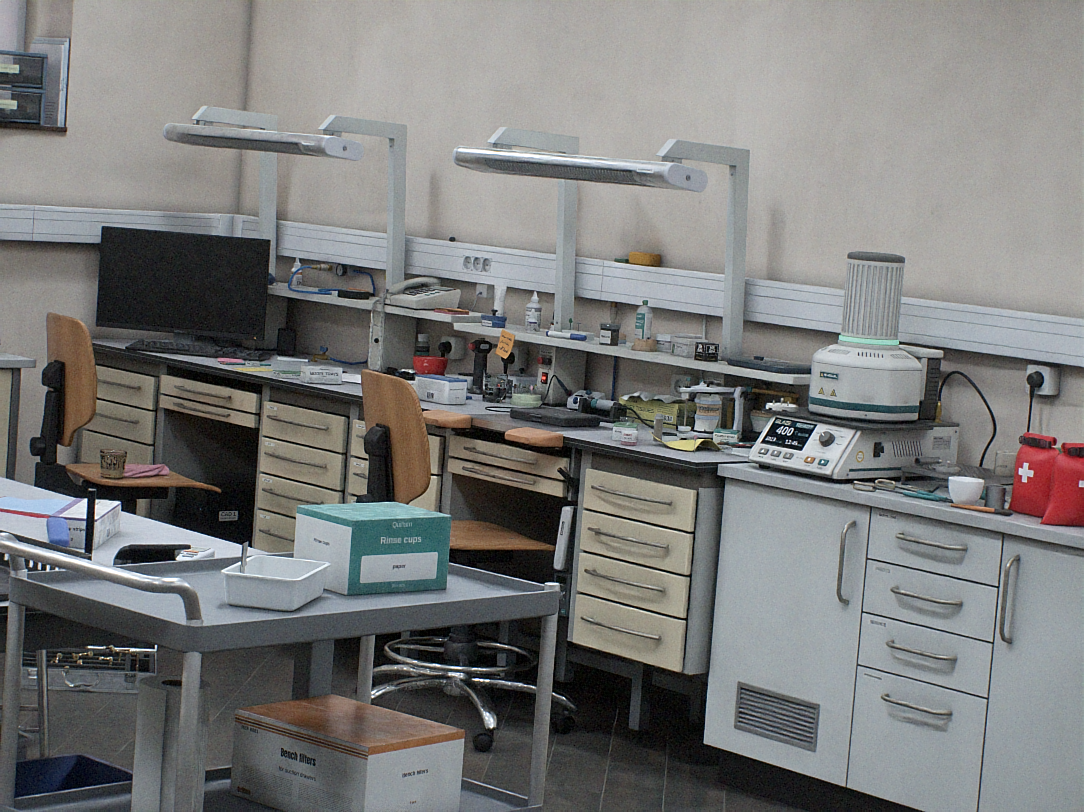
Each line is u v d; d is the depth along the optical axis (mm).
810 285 7172
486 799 4375
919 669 6203
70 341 7857
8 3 8765
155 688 4002
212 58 9036
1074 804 5874
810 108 7185
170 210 9001
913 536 6214
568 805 6421
